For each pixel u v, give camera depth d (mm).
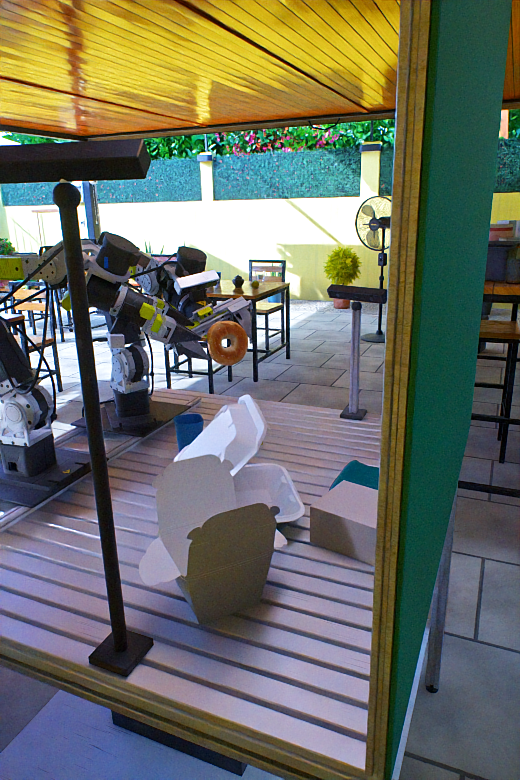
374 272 8106
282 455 1311
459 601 2079
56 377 4535
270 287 4883
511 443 3406
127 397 1457
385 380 446
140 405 1476
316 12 2703
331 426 1474
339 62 3679
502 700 1664
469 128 614
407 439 453
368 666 710
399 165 396
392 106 5441
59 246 977
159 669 726
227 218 8763
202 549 722
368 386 4521
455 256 618
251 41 3157
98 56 3392
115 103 4933
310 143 8355
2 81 3922
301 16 2755
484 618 1991
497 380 4592
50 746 1301
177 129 6569
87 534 1014
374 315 7332
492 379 4621
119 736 1321
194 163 8746
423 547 627
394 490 470
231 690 683
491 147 1036
